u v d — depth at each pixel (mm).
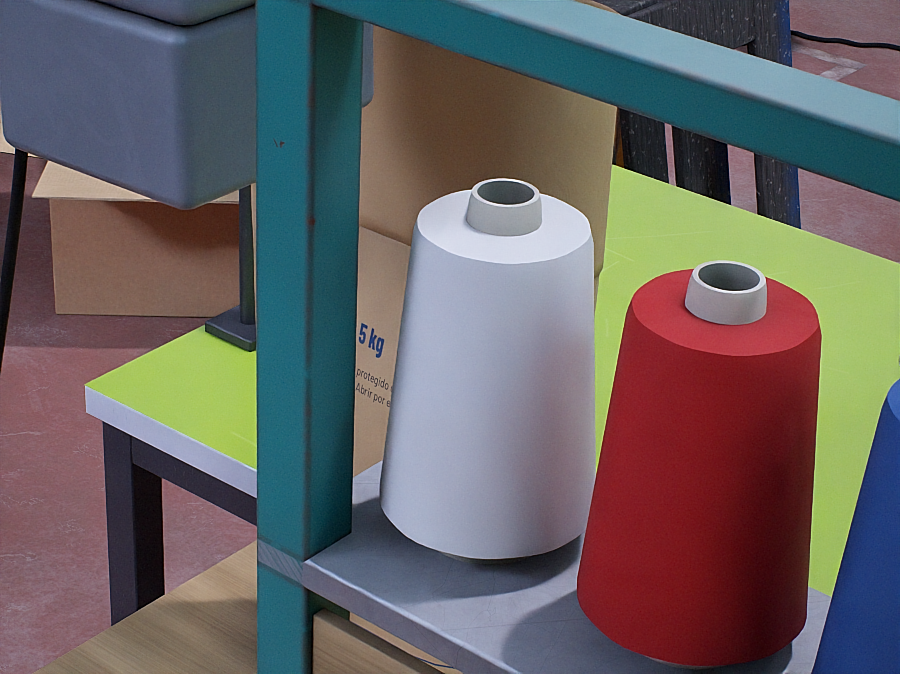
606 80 687
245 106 987
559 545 868
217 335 1957
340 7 753
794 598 810
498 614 852
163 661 1450
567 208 852
